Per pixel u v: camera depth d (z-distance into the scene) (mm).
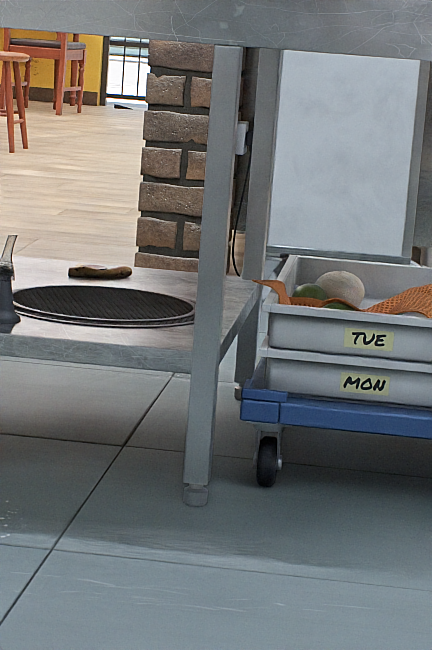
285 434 2949
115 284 2970
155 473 2640
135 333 2539
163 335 2540
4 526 2321
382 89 4137
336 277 2937
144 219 4374
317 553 2307
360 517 2491
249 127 4636
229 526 2398
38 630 1949
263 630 2002
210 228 2399
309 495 2585
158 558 2235
